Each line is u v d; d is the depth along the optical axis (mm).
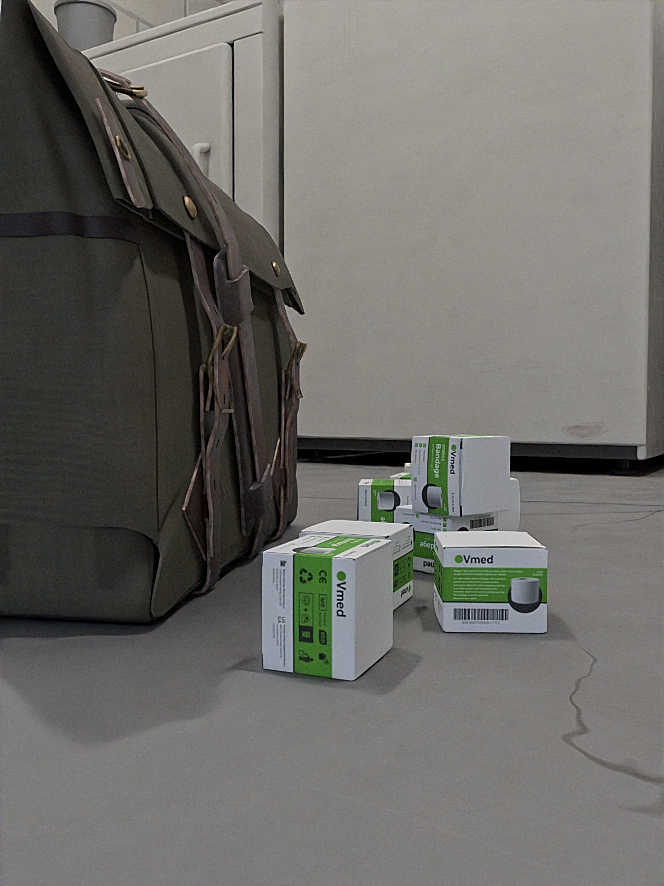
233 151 1626
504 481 526
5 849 199
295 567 328
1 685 316
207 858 195
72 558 386
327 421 1554
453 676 327
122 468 378
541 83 1317
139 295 383
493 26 1355
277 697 303
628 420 1265
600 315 1281
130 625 403
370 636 336
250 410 523
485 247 1376
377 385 1494
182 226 420
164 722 279
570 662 345
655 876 187
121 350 375
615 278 1267
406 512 542
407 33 1437
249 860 194
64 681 321
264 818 214
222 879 186
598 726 276
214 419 447
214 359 444
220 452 498
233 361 495
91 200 373
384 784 233
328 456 1815
